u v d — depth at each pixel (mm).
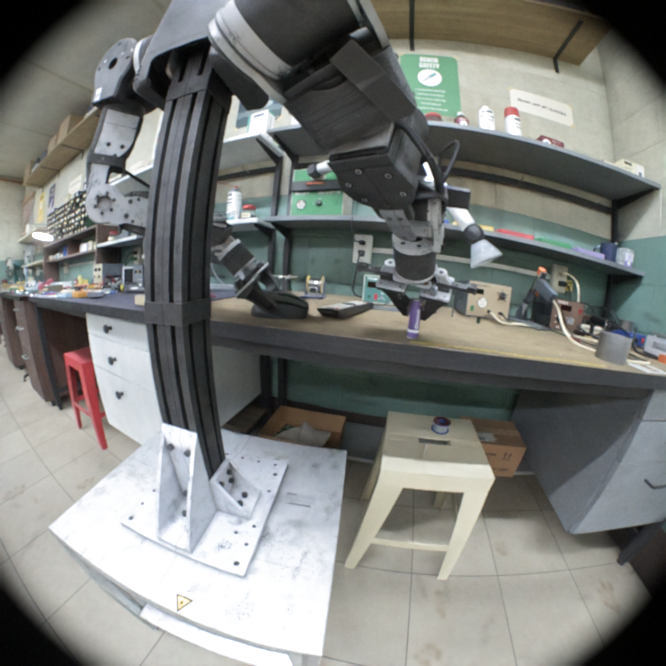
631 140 465
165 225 225
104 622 250
